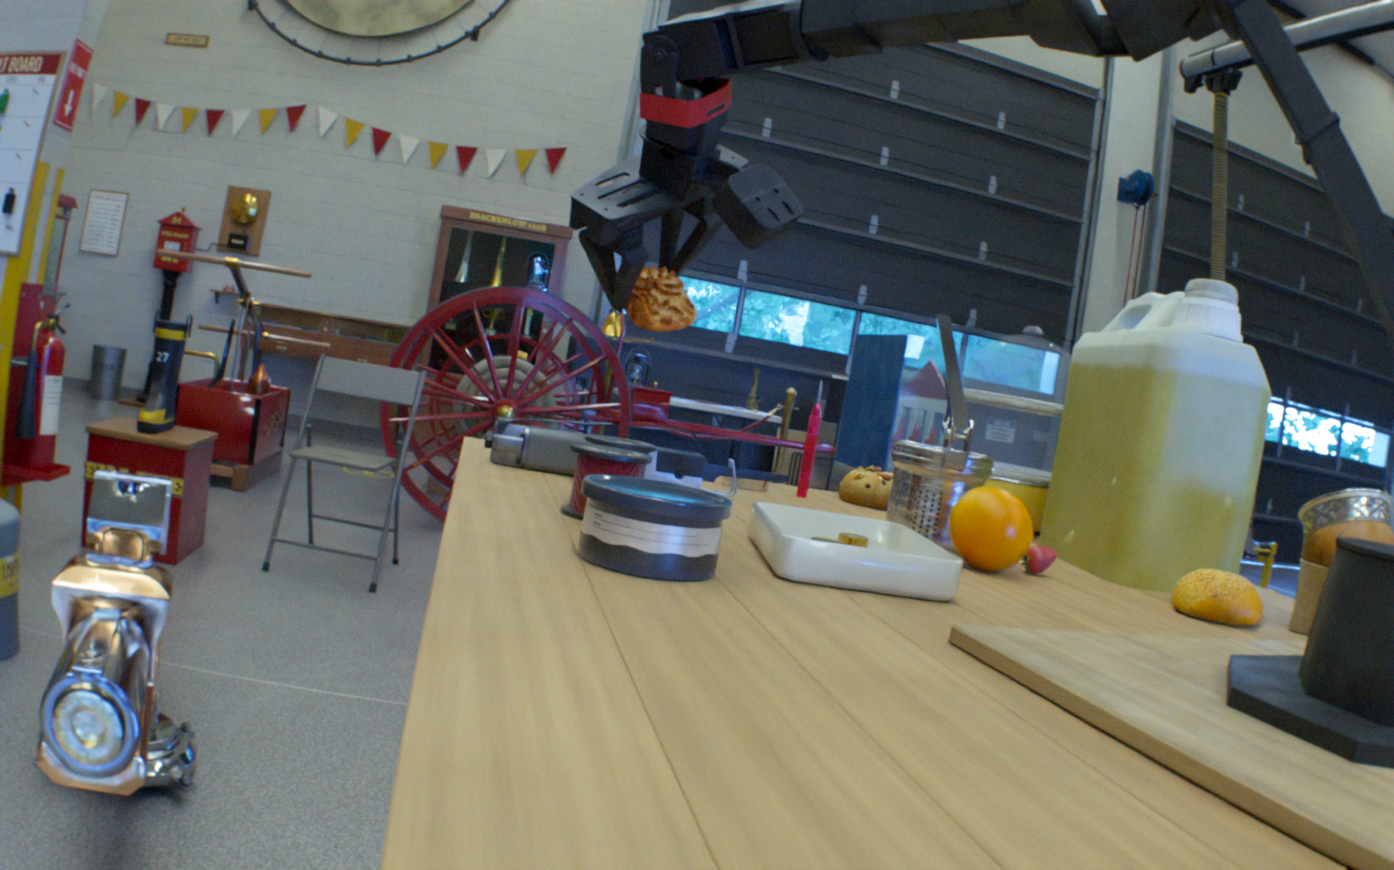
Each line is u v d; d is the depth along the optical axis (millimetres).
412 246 7938
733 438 5743
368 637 3016
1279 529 10041
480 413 4889
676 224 800
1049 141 9003
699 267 8401
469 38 7871
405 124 7830
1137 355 847
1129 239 9349
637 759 295
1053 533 970
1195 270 9487
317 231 7756
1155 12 483
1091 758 354
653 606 496
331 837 1742
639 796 268
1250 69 9558
